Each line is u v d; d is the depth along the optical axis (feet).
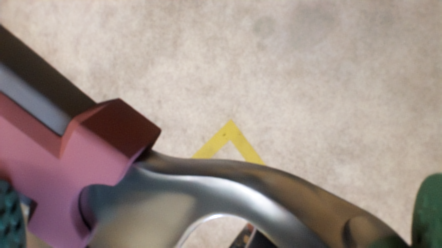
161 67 4.681
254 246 0.291
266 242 0.295
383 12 3.625
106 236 0.326
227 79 4.327
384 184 3.704
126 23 4.860
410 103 3.572
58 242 0.323
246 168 0.300
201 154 4.515
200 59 4.454
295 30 3.978
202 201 0.295
